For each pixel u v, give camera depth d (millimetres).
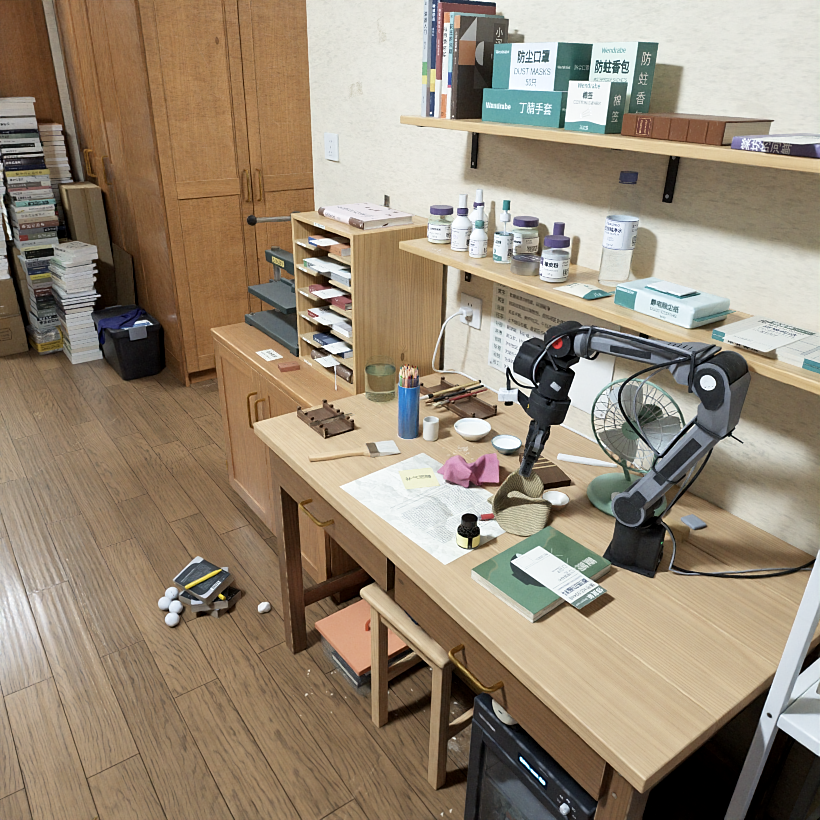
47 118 4335
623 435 1367
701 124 1082
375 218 1841
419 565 1256
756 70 1169
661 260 1413
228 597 2218
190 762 1720
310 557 2233
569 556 1253
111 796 1634
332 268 1946
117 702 1879
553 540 1296
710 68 1233
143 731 1798
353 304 1846
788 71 1129
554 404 1253
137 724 1817
